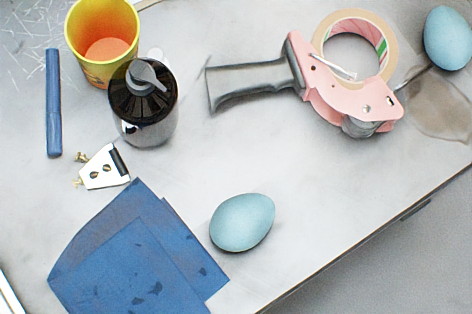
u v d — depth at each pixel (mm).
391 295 1849
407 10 1303
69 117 1257
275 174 1253
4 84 1263
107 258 1220
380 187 1254
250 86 1229
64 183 1240
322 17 1297
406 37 1296
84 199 1237
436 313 1846
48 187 1239
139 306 1209
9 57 1270
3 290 1181
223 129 1262
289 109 1270
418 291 1853
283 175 1253
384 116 1210
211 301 1218
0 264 1217
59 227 1229
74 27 1188
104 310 1202
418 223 1879
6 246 1222
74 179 1242
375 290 1850
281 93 1274
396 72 1286
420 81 1284
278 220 1241
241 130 1262
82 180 1233
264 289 1224
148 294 1213
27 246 1223
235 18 1292
